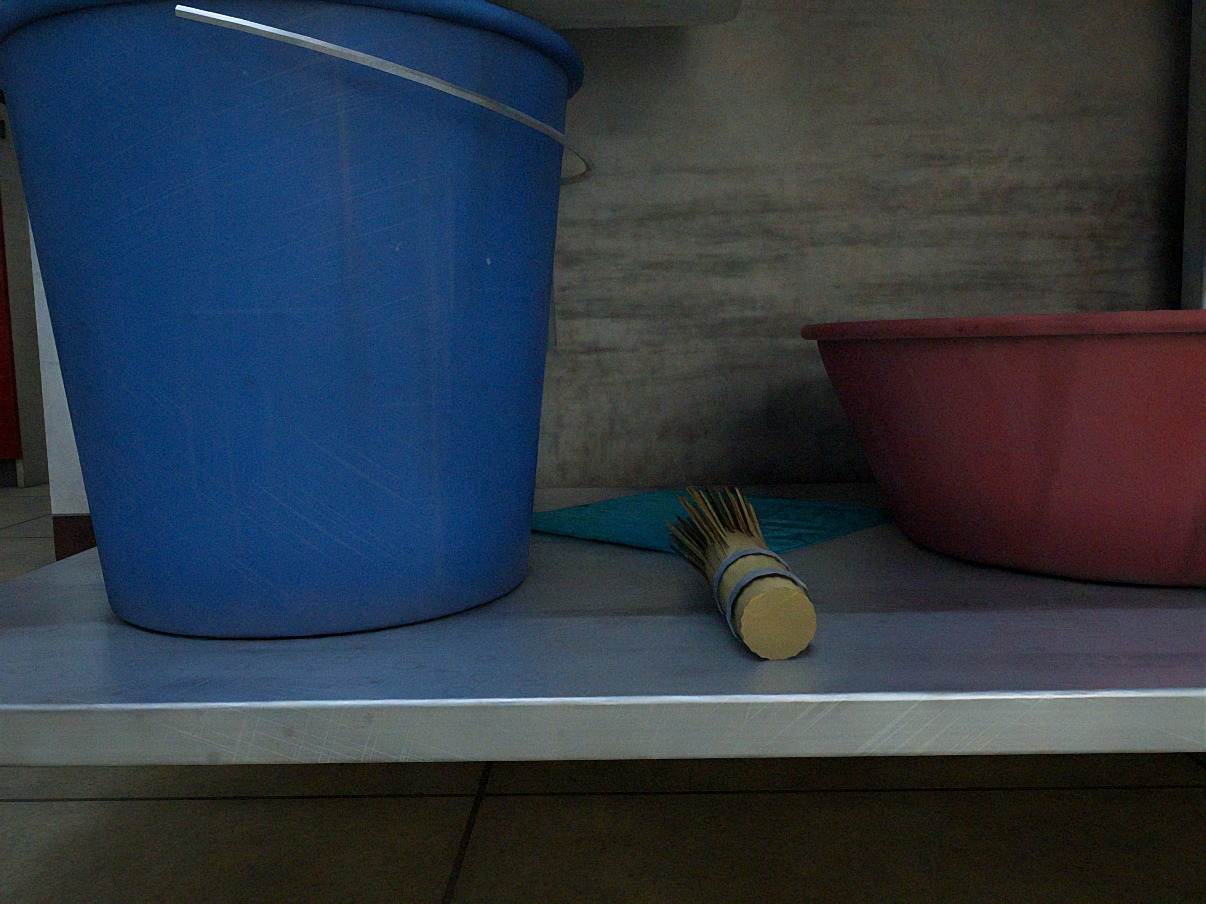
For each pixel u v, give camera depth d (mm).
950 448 544
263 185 417
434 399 464
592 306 946
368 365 444
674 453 959
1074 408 484
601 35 920
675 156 930
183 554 456
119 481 464
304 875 585
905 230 933
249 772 731
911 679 389
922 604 498
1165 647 422
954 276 936
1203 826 619
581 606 509
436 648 443
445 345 463
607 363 952
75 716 382
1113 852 591
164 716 382
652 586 548
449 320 462
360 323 439
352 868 592
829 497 842
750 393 952
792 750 378
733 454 958
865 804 659
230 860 605
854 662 411
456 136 447
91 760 384
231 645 455
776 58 919
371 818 655
